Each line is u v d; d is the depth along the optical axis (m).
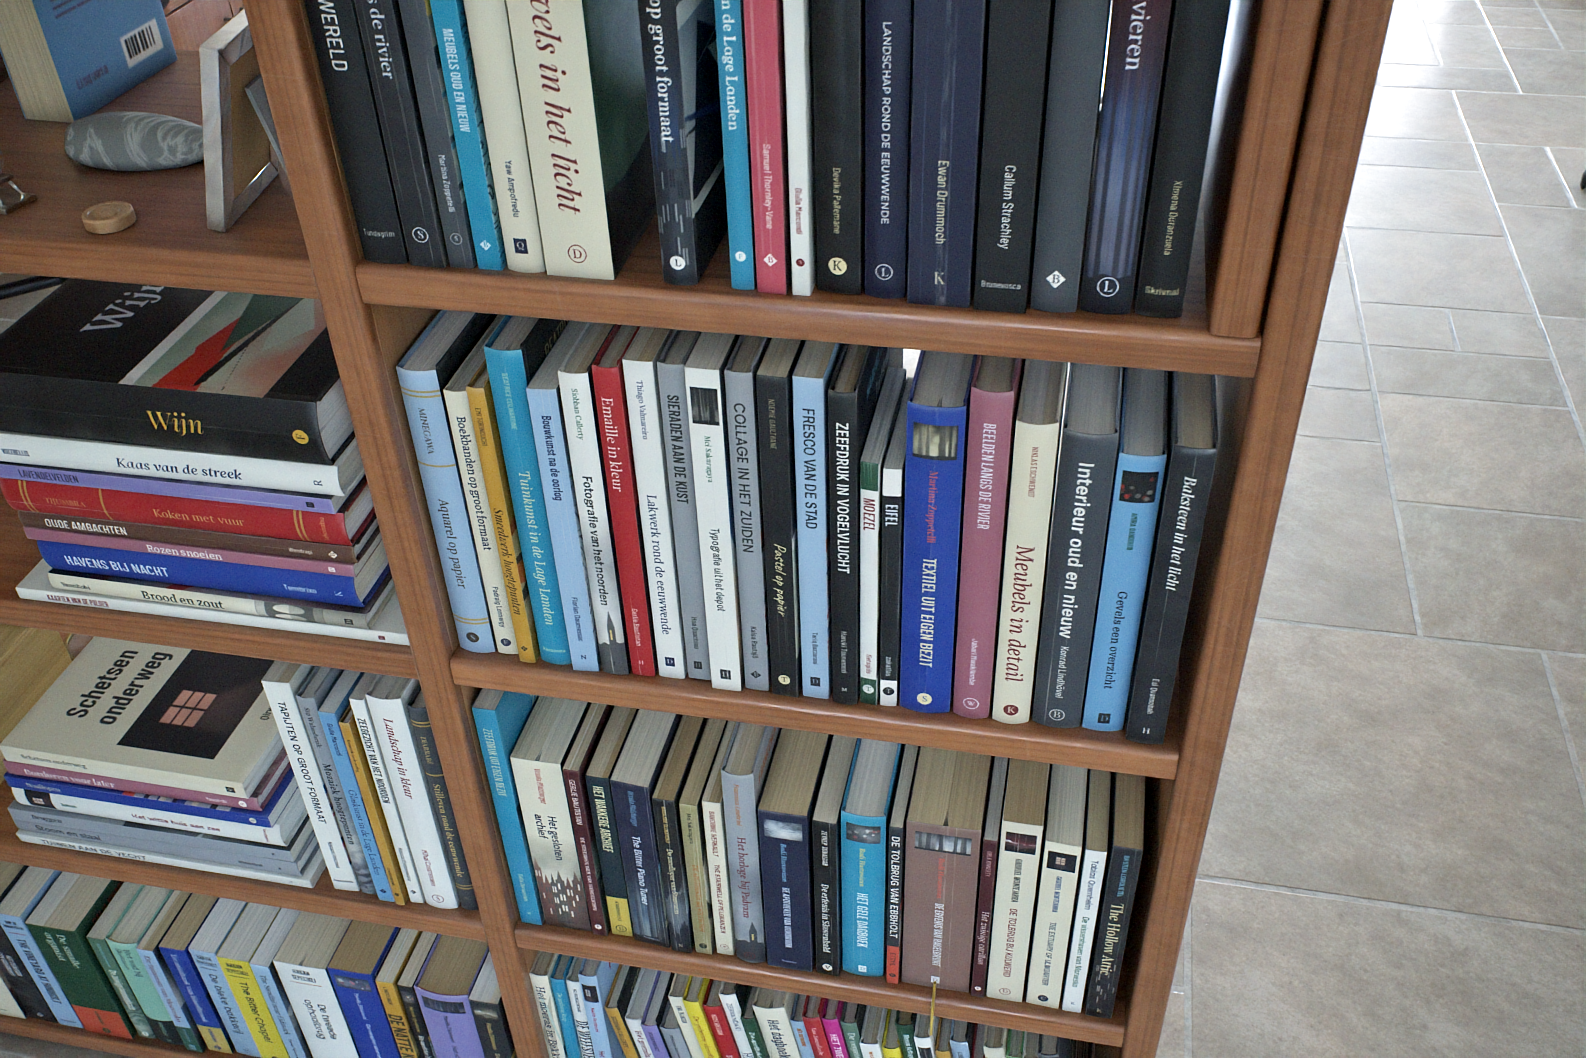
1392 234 3.064
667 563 0.982
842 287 0.822
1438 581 2.182
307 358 1.007
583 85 0.776
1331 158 0.705
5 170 0.996
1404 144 3.420
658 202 0.811
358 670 1.098
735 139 0.776
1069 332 0.797
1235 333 0.777
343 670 1.189
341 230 0.853
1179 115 0.725
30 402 1.010
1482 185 3.237
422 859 1.251
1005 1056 1.258
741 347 0.901
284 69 0.793
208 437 0.995
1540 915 1.706
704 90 0.809
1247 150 0.715
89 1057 1.611
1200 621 0.938
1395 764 1.897
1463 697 1.990
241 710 1.306
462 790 1.156
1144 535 0.890
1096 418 0.867
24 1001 1.569
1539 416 2.518
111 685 1.337
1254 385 0.793
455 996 1.377
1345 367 2.659
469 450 0.958
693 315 0.841
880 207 0.788
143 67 1.119
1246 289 0.760
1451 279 2.906
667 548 0.974
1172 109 0.724
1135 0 0.695
